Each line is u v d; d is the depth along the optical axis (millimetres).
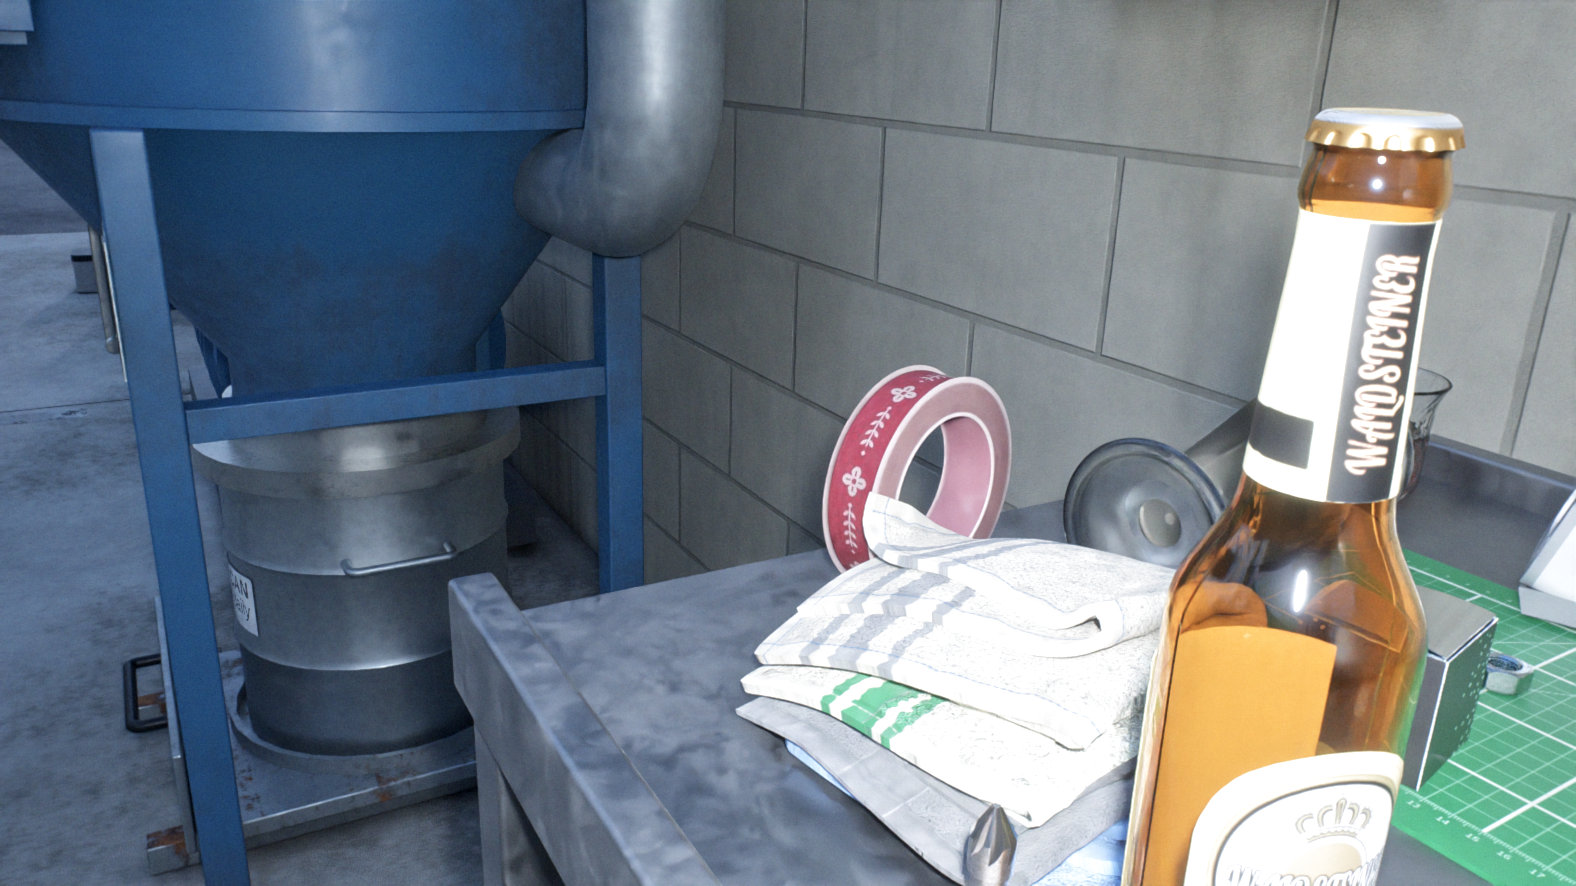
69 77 1222
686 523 2152
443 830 1696
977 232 1310
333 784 1670
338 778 1684
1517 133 795
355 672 1669
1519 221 801
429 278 1481
